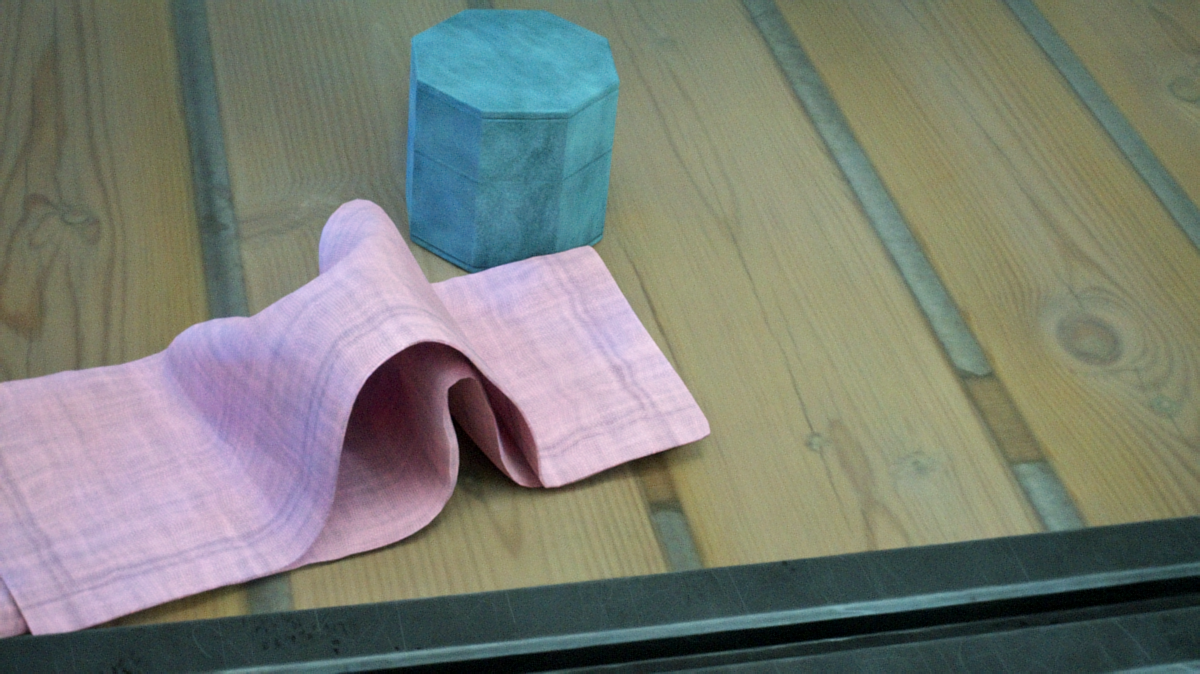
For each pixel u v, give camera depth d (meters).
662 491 0.446
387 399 0.449
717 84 0.589
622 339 0.472
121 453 0.433
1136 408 0.485
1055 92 0.604
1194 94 0.612
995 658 0.357
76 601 0.395
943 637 0.370
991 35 0.629
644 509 0.440
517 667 0.352
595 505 0.440
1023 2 0.649
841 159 0.562
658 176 0.546
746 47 0.608
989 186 0.558
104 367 0.453
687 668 0.359
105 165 0.527
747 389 0.477
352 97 0.565
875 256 0.526
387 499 0.431
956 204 0.549
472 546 0.426
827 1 0.636
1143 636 0.365
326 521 0.425
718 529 0.437
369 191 0.528
